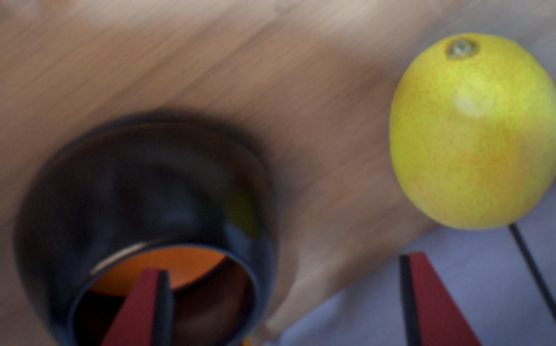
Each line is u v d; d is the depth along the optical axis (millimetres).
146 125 606
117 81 604
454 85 586
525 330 665
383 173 677
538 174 599
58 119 609
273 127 642
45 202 597
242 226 594
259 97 629
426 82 594
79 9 577
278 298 712
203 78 615
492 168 588
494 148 584
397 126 605
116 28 587
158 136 601
